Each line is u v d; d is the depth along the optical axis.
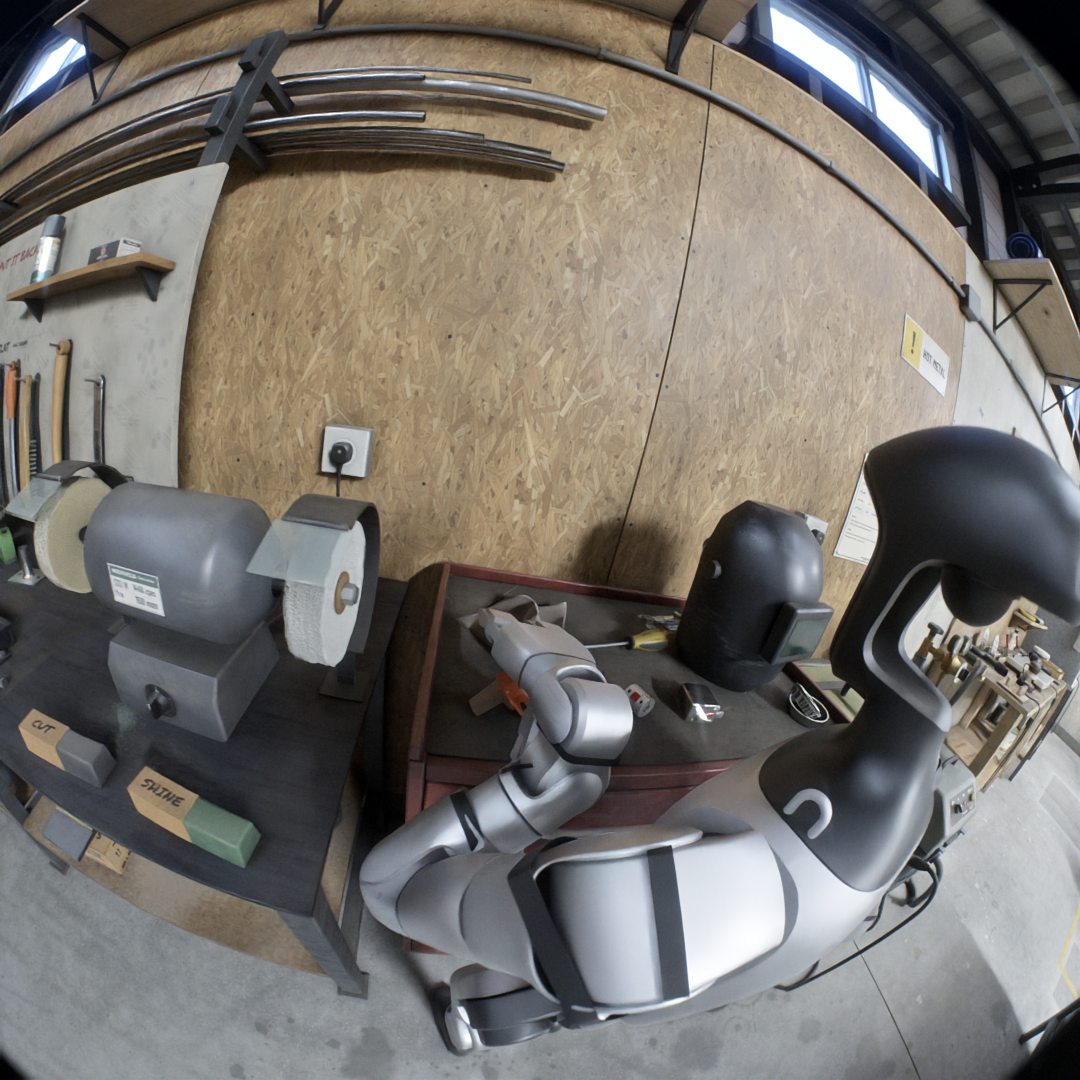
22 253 0.245
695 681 0.582
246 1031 0.327
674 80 0.432
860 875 0.095
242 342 0.613
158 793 0.227
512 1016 0.246
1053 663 1.099
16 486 0.426
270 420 0.678
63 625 0.365
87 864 0.381
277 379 0.651
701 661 0.580
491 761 0.381
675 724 0.478
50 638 0.330
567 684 0.261
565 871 0.126
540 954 0.106
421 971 0.650
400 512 0.772
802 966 0.085
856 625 0.142
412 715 0.962
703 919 0.097
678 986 0.078
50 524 0.256
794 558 0.476
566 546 0.828
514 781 0.245
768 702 0.550
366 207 0.546
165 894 0.449
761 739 0.463
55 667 0.298
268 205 0.510
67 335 0.369
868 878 0.093
